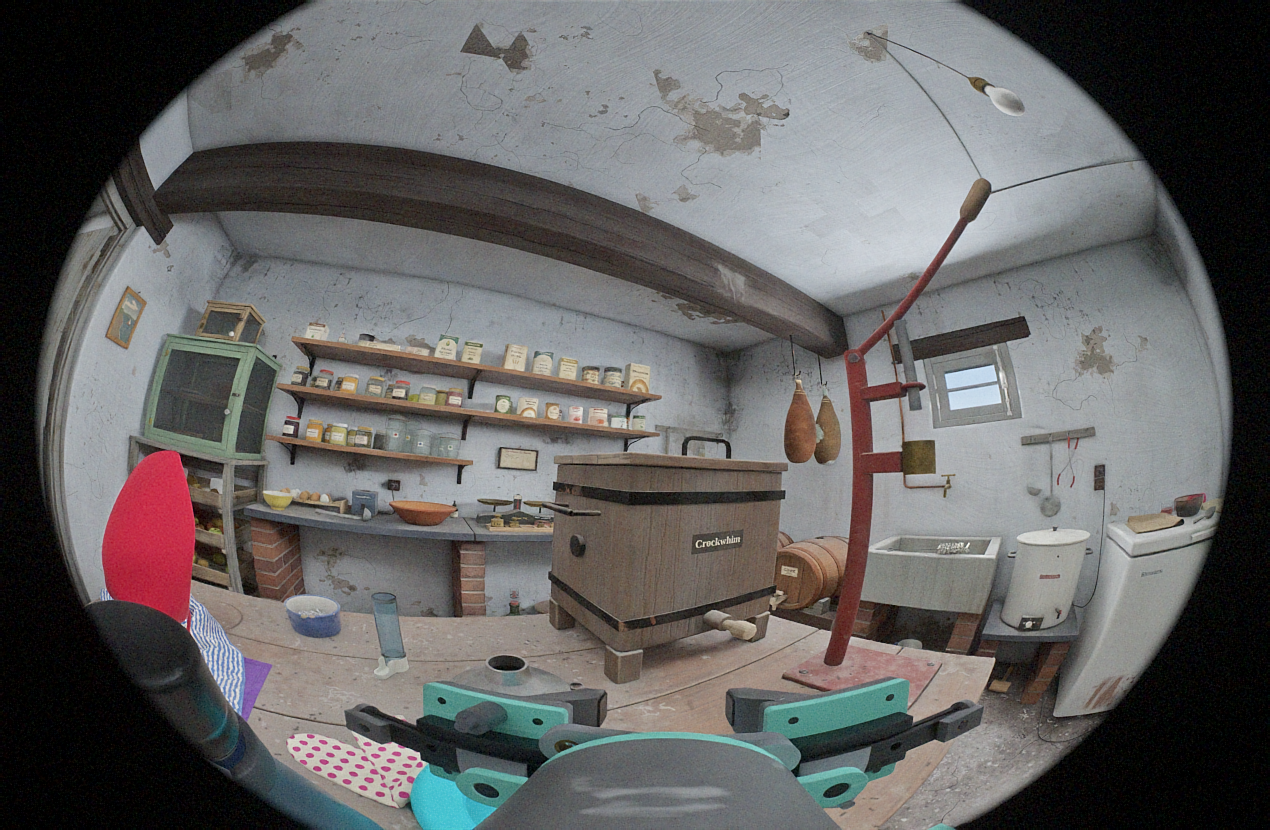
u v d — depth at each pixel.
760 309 1.541
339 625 0.314
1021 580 0.681
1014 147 0.366
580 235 1.083
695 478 0.430
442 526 1.339
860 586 0.347
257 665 0.144
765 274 1.612
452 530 1.287
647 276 1.327
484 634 0.432
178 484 0.081
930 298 1.503
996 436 1.152
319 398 1.304
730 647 0.435
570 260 1.225
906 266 1.340
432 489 1.632
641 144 0.871
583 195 1.120
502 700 0.065
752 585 0.456
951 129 0.458
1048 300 0.880
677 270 1.285
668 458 0.409
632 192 1.130
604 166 0.986
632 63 0.512
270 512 0.867
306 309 1.360
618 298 2.043
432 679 0.271
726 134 0.788
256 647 0.175
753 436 2.528
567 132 0.810
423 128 0.688
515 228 1.013
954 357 1.390
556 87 0.602
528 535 1.409
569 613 0.457
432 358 1.490
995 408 1.179
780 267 1.579
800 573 1.385
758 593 0.459
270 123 0.350
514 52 0.432
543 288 1.937
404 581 1.444
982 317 1.235
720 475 0.452
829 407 1.794
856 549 0.362
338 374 1.449
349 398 1.274
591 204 1.130
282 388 1.094
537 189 1.022
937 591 0.896
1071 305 0.762
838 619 0.345
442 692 0.064
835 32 0.251
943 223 0.951
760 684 0.313
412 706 0.204
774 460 2.328
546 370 1.839
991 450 1.164
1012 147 0.372
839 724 0.051
